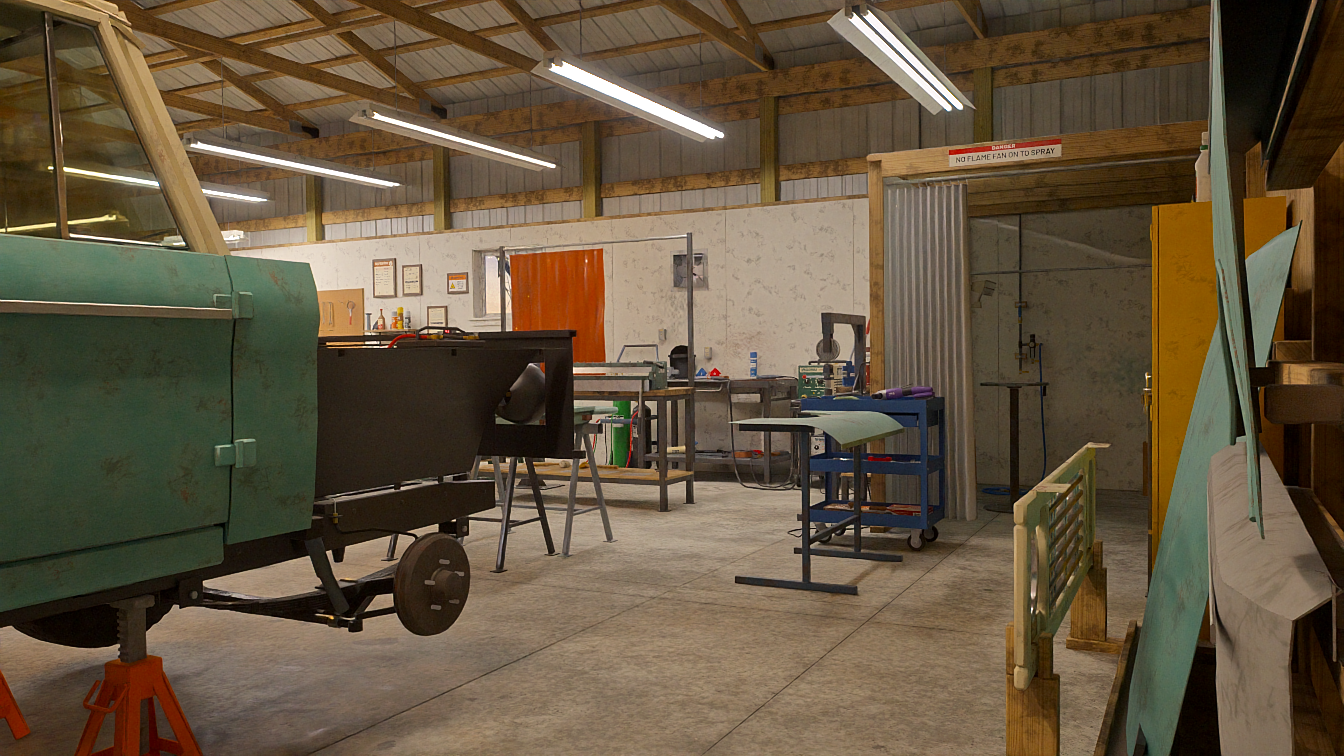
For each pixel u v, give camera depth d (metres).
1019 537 2.394
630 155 10.116
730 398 8.606
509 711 3.193
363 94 10.036
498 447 3.743
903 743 2.890
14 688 3.481
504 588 4.894
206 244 2.226
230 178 12.674
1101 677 3.450
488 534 6.394
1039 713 2.510
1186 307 3.879
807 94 9.259
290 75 9.238
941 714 3.118
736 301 9.484
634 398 7.317
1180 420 3.900
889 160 6.167
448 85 10.770
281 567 5.457
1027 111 8.398
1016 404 7.090
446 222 11.062
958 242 6.111
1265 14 1.352
